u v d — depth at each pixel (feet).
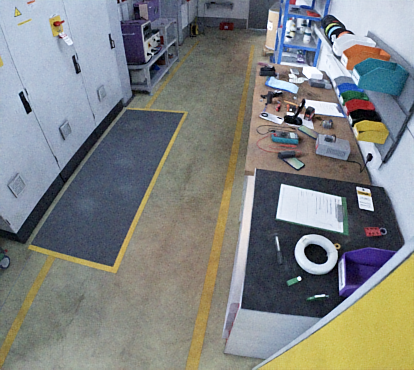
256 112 6.201
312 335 2.089
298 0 15.992
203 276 6.453
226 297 6.067
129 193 8.369
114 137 10.516
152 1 12.907
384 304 1.152
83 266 6.563
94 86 9.231
